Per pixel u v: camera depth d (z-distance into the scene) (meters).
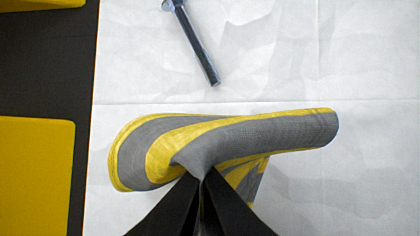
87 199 0.242
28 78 0.266
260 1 0.241
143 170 0.150
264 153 0.132
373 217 0.208
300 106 0.225
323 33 0.230
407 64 0.217
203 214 0.115
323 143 0.138
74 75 0.259
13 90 0.267
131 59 0.252
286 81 0.229
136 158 0.155
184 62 0.244
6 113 0.265
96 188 0.242
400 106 0.214
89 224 0.239
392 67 0.219
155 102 0.244
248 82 0.234
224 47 0.241
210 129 0.123
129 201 0.236
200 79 0.240
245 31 0.240
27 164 0.240
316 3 0.234
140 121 0.183
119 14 0.260
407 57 0.218
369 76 0.220
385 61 0.220
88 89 0.255
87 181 0.244
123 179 0.182
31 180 0.239
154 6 0.255
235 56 0.238
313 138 0.133
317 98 0.224
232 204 0.096
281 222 0.217
